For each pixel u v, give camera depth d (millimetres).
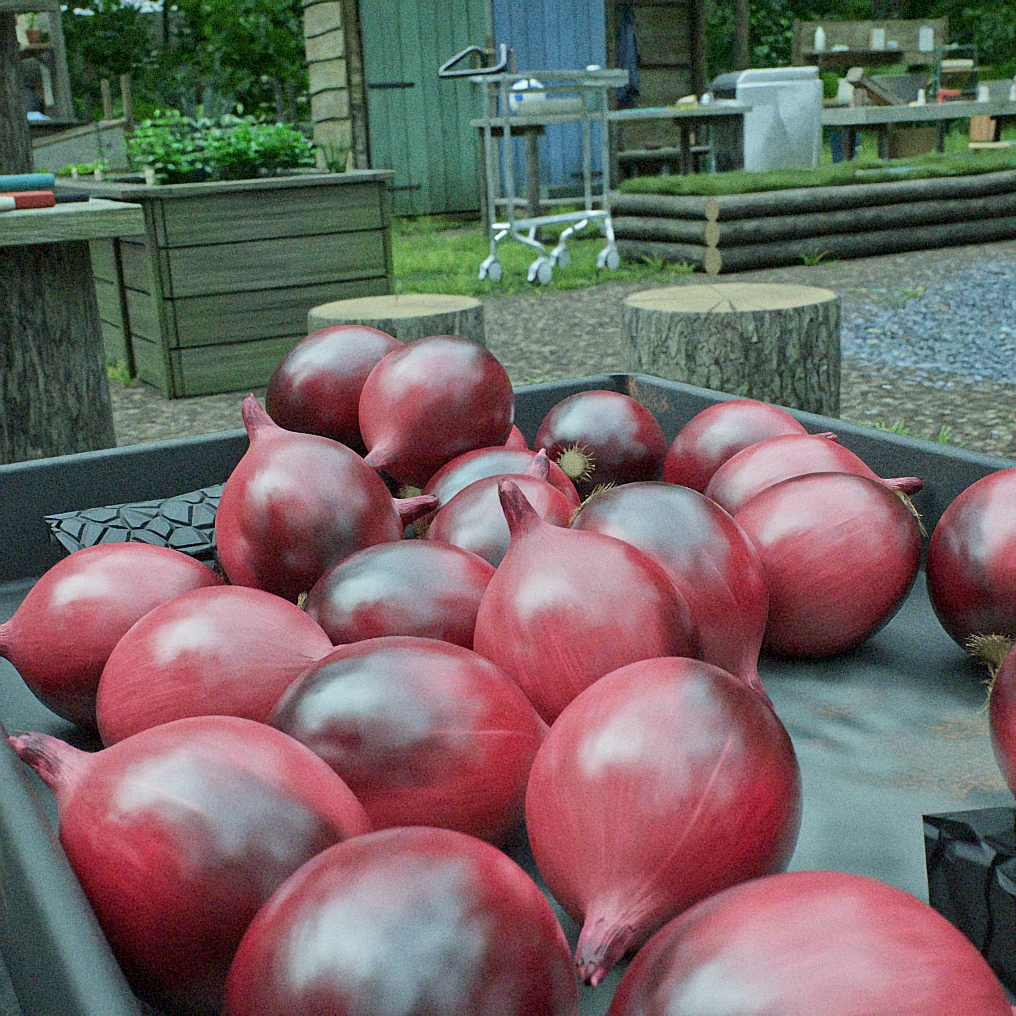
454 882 291
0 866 360
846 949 258
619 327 4969
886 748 502
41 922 303
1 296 2084
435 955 275
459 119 9839
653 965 269
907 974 256
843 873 284
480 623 466
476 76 5967
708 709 367
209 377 4084
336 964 274
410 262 7243
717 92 10485
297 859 339
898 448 682
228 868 332
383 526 556
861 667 575
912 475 677
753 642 527
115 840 337
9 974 399
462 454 666
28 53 7066
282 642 454
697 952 263
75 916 300
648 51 11254
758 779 359
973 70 12240
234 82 17435
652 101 11373
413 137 9706
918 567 572
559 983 295
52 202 2151
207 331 4052
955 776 479
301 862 339
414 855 297
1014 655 343
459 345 692
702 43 11345
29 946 327
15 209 2123
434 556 506
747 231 6363
